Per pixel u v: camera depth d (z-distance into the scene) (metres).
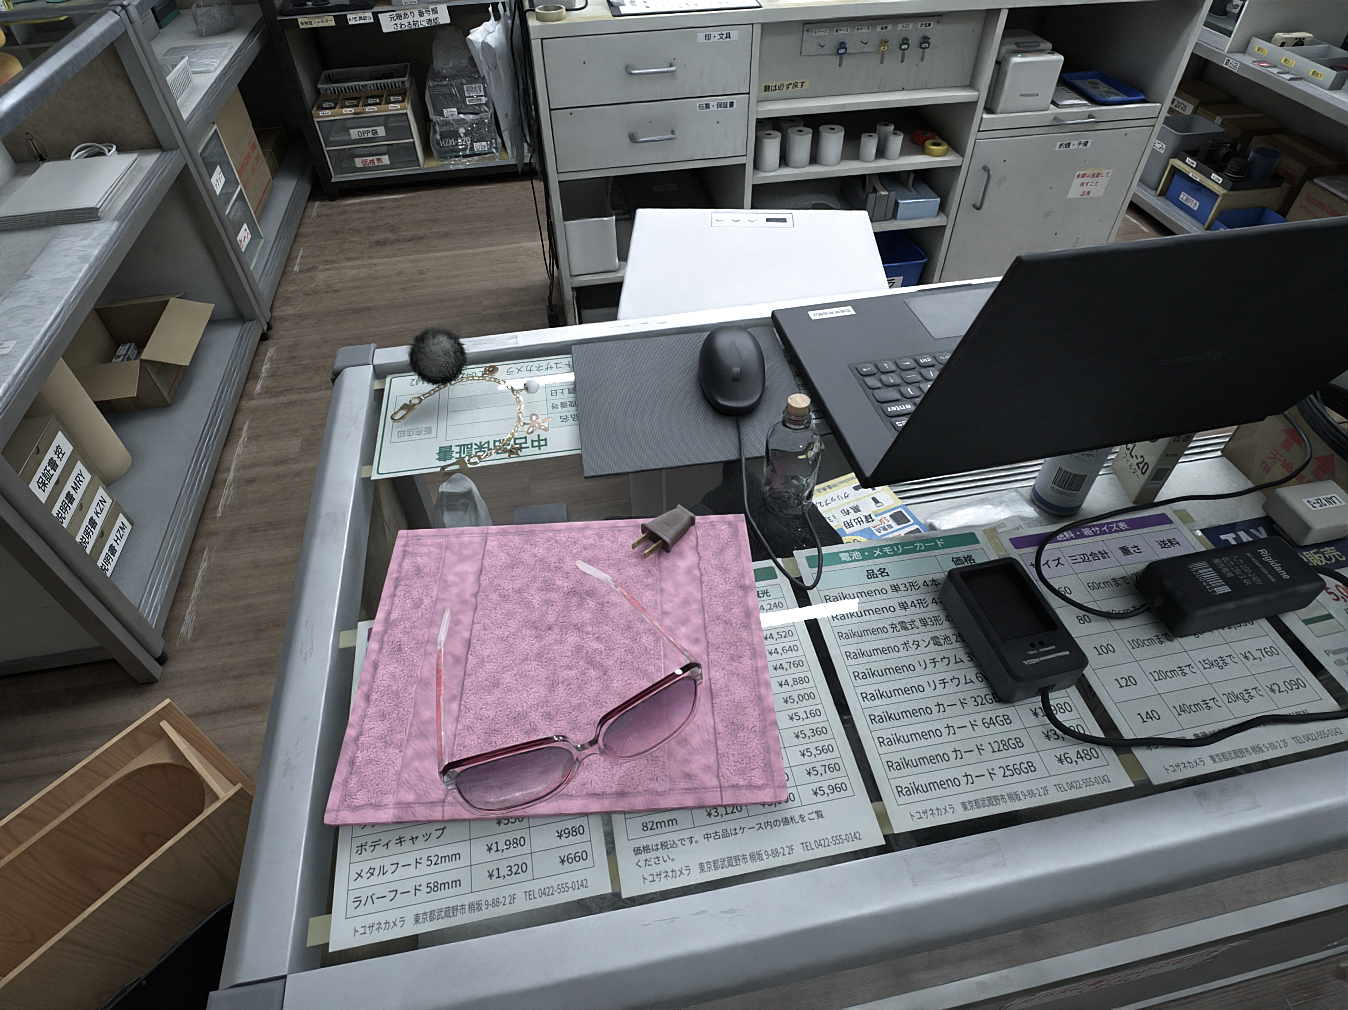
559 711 0.464
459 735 0.454
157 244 2.115
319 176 2.972
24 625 1.410
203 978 0.971
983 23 1.725
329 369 2.261
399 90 2.996
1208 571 0.499
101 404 1.976
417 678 0.481
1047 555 0.559
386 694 0.474
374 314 2.466
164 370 2.013
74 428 1.696
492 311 2.465
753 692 0.471
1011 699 0.463
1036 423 0.534
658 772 0.436
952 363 0.430
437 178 3.066
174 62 2.224
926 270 2.175
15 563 1.299
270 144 3.068
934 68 1.779
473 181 3.160
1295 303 0.447
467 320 2.431
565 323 2.409
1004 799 0.434
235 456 2.001
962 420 0.503
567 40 1.546
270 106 3.249
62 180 1.736
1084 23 2.106
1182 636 0.493
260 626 1.623
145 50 1.819
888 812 0.431
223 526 1.827
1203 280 0.401
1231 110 2.859
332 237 2.842
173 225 2.087
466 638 0.502
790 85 1.748
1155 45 1.878
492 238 2.810
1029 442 0.565
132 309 2.109
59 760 1.415
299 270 2.675
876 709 0.475
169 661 1.564
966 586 0.496
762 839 0.422
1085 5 2.091
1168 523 0.578
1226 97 2.935
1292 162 2.557
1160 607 0.502
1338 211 2.416
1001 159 1.913
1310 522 0.535
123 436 1.935
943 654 0.502
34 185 1.721
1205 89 2.998
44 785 1.381
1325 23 2.345
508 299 2.514
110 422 1.976
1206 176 2.589
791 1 1.608
